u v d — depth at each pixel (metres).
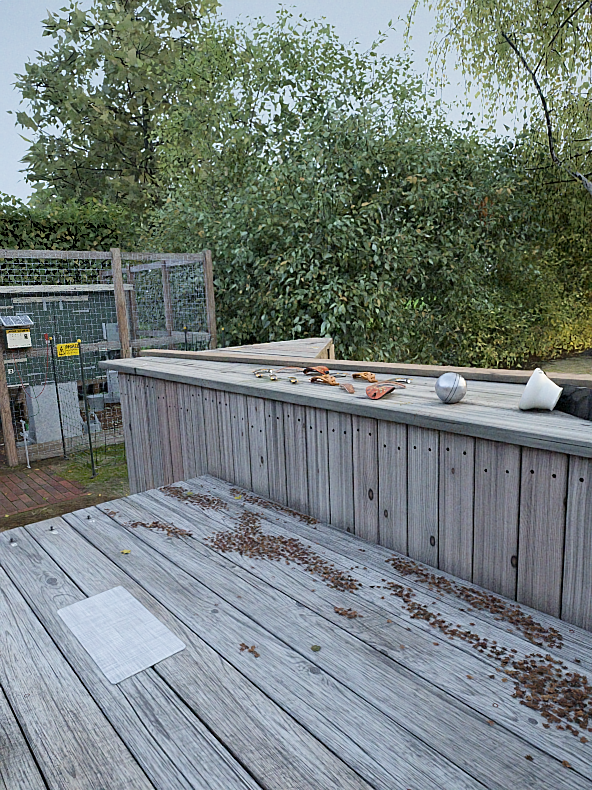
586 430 0.987
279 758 0.742
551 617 1.032
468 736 0.764
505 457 1.068
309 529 1.468
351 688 0.871
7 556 1.386
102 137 18.285
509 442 1.031
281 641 1.007
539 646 0.955
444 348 8.140
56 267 7.712
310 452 1.527
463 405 1.248
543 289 8.878
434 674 0.892
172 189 21.400
